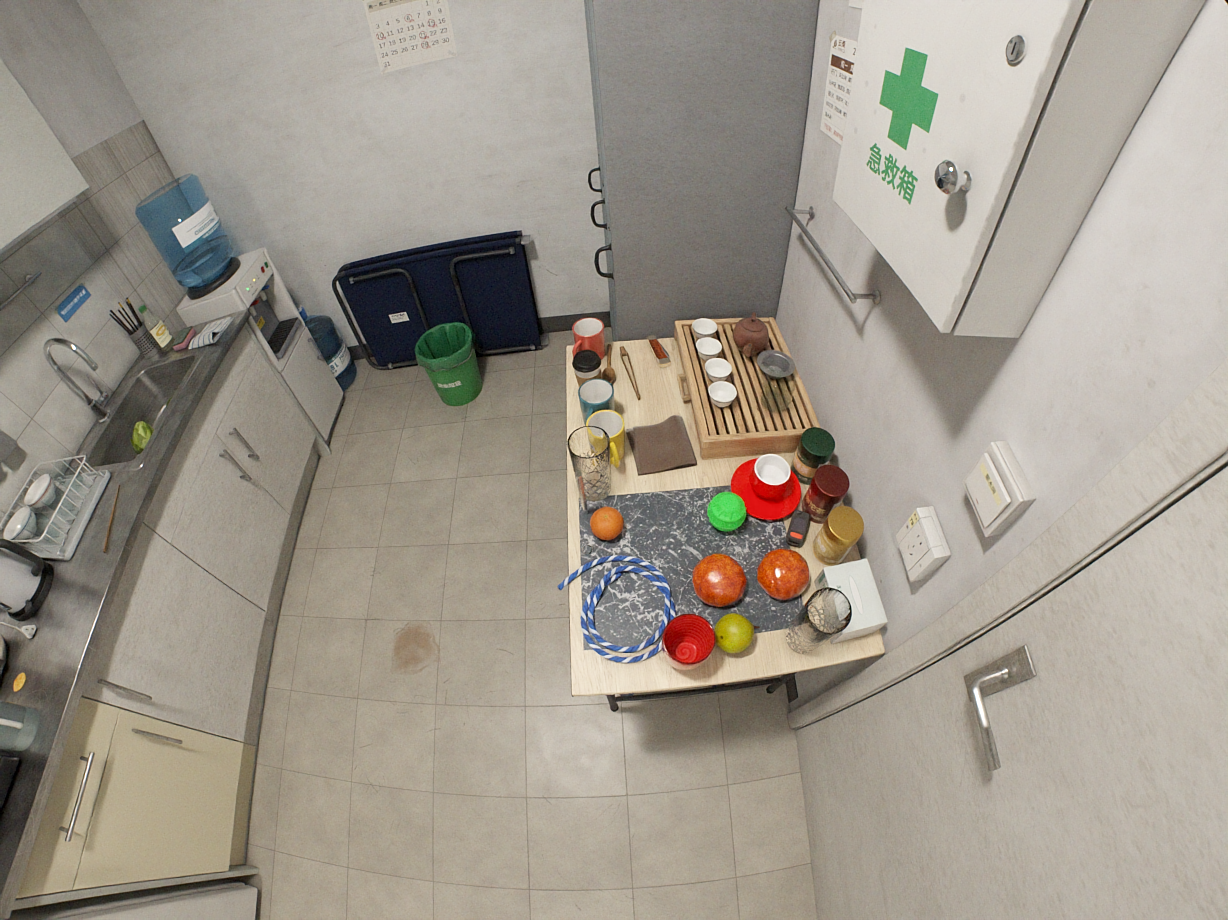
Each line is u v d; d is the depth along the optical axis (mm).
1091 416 342
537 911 1054
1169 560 256
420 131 1588
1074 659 358
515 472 1991
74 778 630
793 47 734
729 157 955
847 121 518
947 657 609
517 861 1152
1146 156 227
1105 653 317
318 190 1714
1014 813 403
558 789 1288
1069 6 178
